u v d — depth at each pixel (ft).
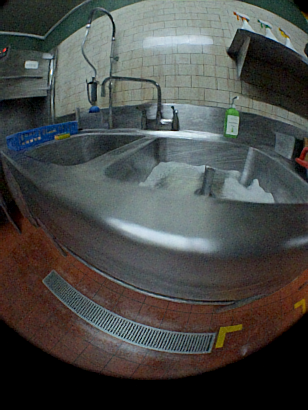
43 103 3.071
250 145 1.623
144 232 0.249
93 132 2.617
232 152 1.640
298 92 0.973
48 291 1.039
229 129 1.725
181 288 0.488
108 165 0.811
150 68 2.049
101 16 1.686
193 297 0.535
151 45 1.834
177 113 1.999
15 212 2.902
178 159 1.979
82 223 0.312
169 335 0.631
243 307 0.770
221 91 1.781
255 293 0.343
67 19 1.843
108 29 1.862
